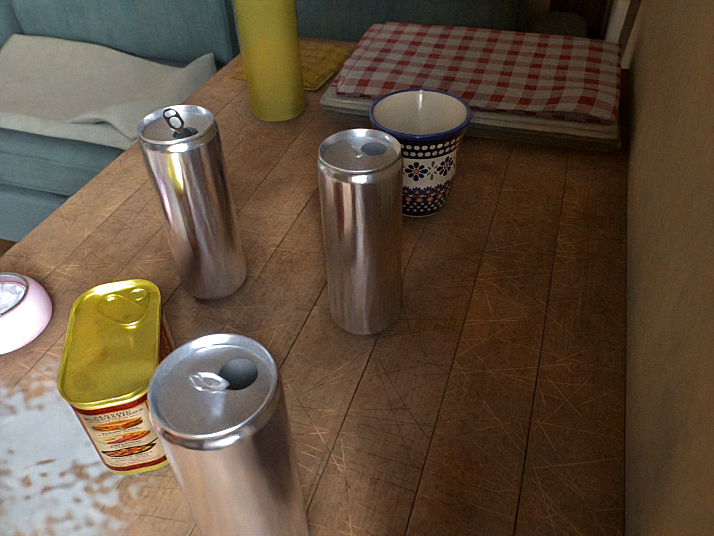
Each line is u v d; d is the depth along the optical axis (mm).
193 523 376
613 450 405
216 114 785
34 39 1820
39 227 613
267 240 585
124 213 626
